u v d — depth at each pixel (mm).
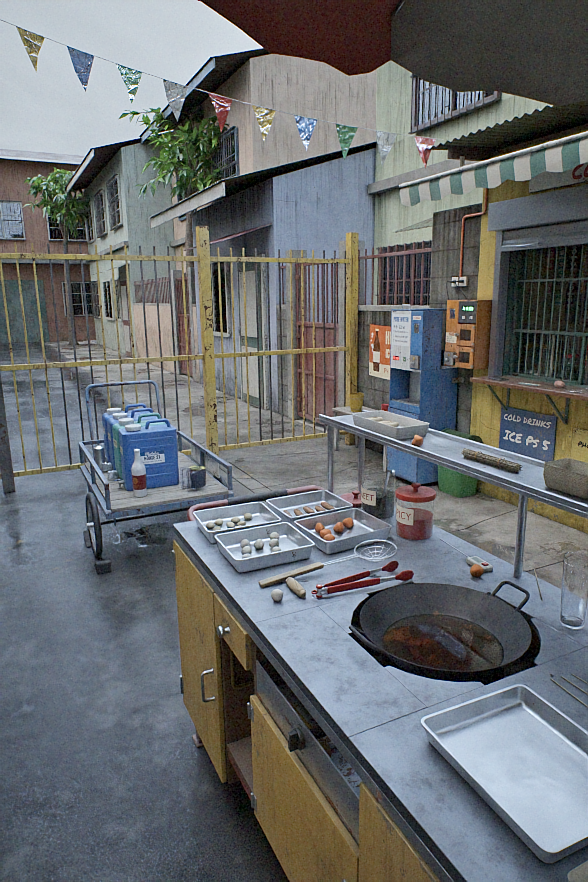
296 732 1214
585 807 858
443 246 4881
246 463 5756
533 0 1192
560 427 4055
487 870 770
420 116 7166
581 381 3953
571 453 3984
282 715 1304
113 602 3145
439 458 1555
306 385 7463
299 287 7418
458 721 1025
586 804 863
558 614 1382
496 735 1000
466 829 830
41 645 2762
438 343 4706
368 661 1215
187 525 1958
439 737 997
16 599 3191
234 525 1914
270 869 1664
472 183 3436
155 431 3660
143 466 3542
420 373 5016
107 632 2862
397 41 1275
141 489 3550
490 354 4435
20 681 2502
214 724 1768
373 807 946
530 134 4053
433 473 4950
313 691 1124
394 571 1610
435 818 848
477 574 1560
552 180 3875
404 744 988
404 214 7652
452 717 1020
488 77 1304
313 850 1190
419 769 936
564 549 3719
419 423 1864
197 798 1904
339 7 1126
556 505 1236
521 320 4345
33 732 2205
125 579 3402
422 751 973
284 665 1227
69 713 2304
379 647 1219
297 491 2342
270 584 1534
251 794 1500
